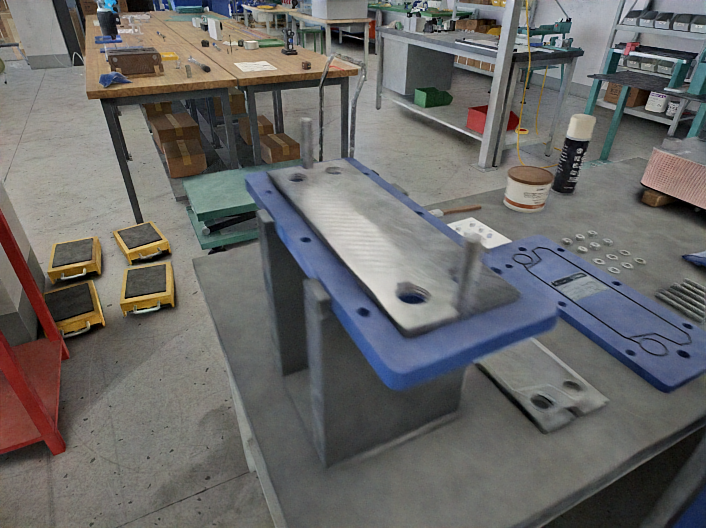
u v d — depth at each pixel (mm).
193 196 2365
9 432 1445
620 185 1423
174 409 1658
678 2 4540
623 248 1101
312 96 5694
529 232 1164
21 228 2161
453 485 592
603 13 5240
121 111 5032
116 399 1694
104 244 2634
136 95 2337
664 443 668
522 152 4018
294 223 566
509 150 4060
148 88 2319
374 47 9243
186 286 2295
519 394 704
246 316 875
